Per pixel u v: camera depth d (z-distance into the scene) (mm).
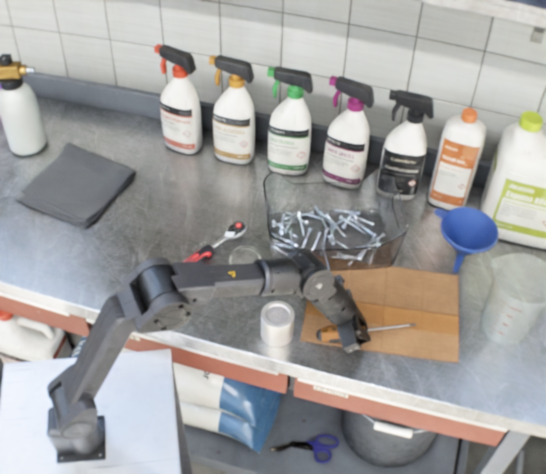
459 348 1259
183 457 1647
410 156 1423
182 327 1285
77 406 1050
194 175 1566
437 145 1621
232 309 1315
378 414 1355
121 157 1606
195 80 1699
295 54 1558
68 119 1703
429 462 1818
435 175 1454
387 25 1433
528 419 1157
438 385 1206
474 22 1363
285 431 1882
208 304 1322
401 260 1404
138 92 1664
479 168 1515
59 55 1767
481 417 1181
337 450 1844
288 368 1246
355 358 1244
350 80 1375
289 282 1059
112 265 1384
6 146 1632
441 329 1284
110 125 1687
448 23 1384
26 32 1740
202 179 1558
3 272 1366
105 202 1491
